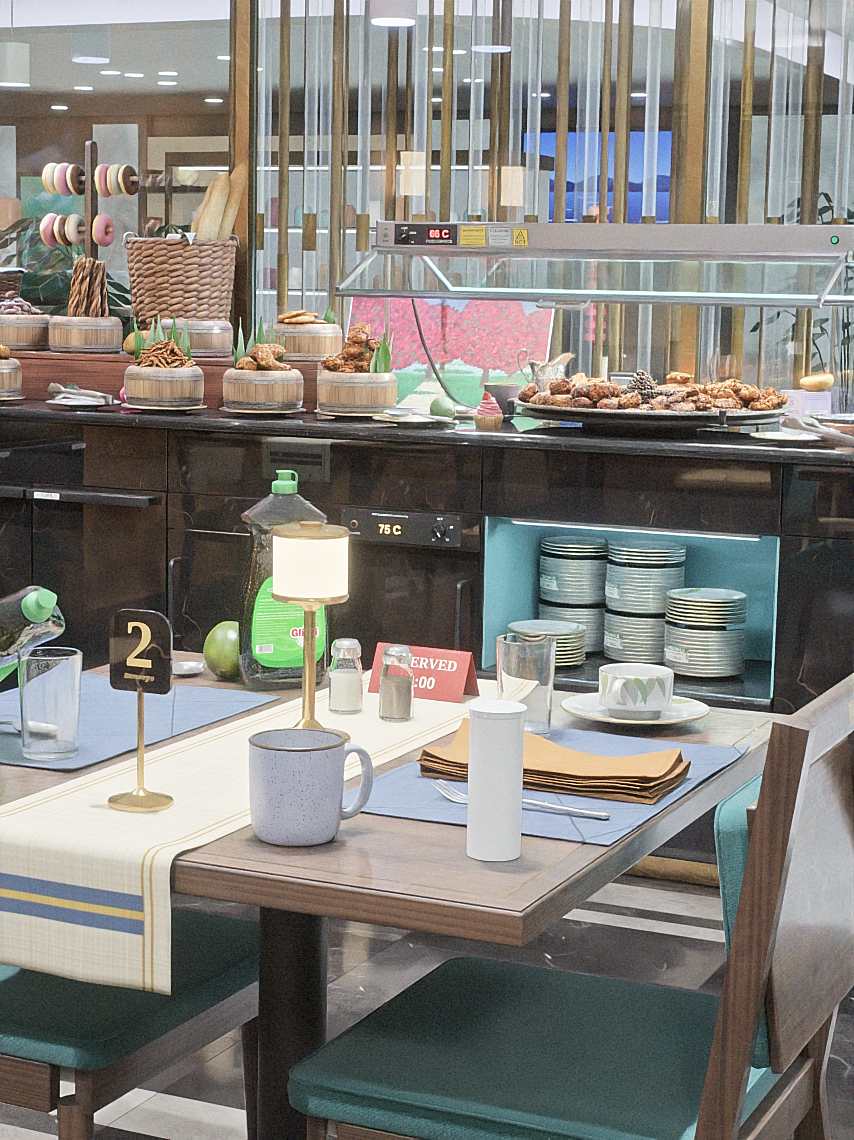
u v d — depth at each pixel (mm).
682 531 4390
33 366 5307
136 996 2321
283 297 5775
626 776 2096
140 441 4877
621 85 5324
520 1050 2165
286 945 2310
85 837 1911
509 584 4682
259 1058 2352
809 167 5188
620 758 2212
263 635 2615
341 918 1800
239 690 2626
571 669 4593
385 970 3891
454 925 1755
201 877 1854
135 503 4867
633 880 4511
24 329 5350
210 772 2187
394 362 5308
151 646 2023
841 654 4249
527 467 4485
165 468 4857
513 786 1872
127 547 4925
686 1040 2209
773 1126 2152
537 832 1969
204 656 2689
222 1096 3279
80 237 5545
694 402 4470
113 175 5458
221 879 1845
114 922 1890
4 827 1940
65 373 5270
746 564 4739
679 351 5141
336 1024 3605
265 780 1903
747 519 4298
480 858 1879
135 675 2033
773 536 4706
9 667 2296
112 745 2294
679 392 4625
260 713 2484
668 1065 2138
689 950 4045
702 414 4381
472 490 4544
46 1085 2239
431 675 2595
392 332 5323
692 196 5083
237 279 5625
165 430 4846
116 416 4853
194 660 2824
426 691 2591
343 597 2281
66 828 1947
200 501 4829
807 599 4265
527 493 4492
